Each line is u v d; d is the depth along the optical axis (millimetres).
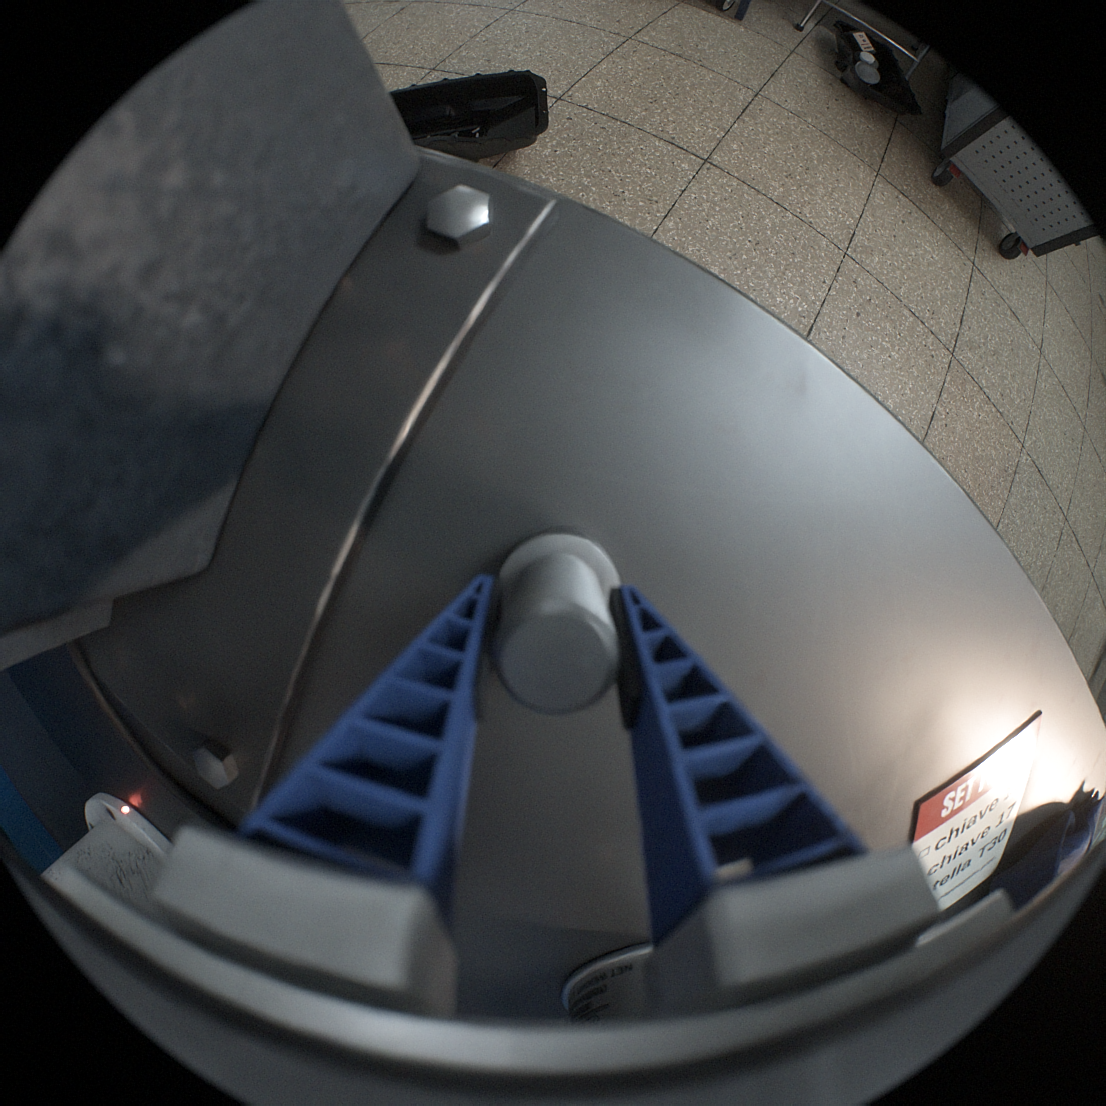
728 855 53
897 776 146
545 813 147
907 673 139
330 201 80
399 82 756
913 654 138
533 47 735
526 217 108
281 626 127
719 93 753
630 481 131
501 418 129
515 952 161
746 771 59
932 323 838
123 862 132
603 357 126
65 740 156
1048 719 144
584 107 779
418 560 135
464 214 101
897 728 142
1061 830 133
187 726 134
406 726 66
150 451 74
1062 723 144
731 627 137
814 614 136
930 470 128
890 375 867
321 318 113
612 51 734
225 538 123
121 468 67
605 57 740
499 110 737
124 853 137
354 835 51
